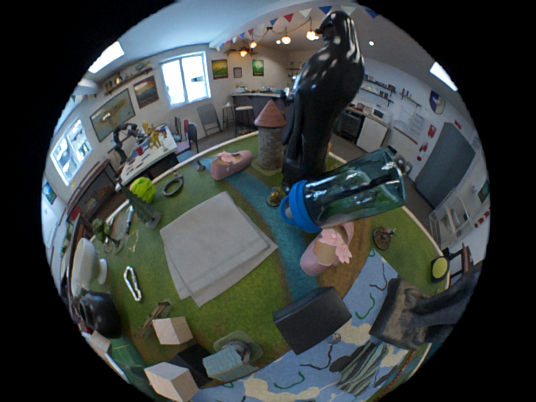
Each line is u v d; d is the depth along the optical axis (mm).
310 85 92
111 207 1396
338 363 64
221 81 2074
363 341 79
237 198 256
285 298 147
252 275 168
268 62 2201
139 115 1350
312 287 154
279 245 196
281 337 110
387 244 175
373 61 833
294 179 216
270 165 299
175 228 200
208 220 215
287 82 3102
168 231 195
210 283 151
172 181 290
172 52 740
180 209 241
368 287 137
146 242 188
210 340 101
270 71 2496
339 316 85
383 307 103
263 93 1843
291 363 78
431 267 109
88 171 827
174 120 2072
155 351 56
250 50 1653
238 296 148
